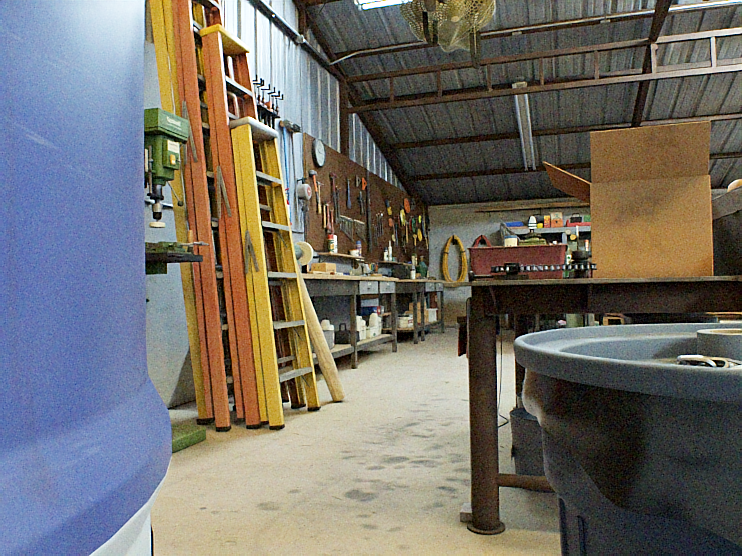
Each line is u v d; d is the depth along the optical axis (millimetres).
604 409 527
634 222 1798
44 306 176
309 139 6288
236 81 3977
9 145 161
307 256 5098
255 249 3437
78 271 195
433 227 11886
